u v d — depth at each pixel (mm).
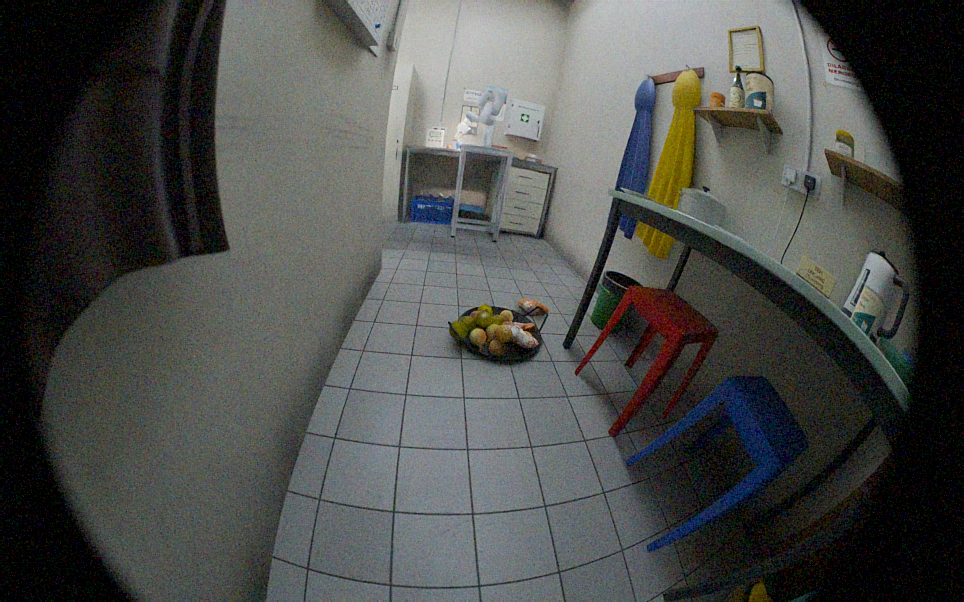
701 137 714
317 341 728
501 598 313
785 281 212
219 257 284
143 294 134
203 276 251
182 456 165
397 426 707
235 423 315
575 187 2087
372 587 300
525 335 1026
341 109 588
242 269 352
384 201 2520
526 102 2242
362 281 1201
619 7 817
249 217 346
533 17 1651
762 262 264
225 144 225
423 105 2331
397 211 2597
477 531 468
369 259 1286
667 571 294
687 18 382
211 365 272
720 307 746
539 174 2422
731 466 517
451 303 1357
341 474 535
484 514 510
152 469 98
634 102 1049
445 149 2216
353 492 501
